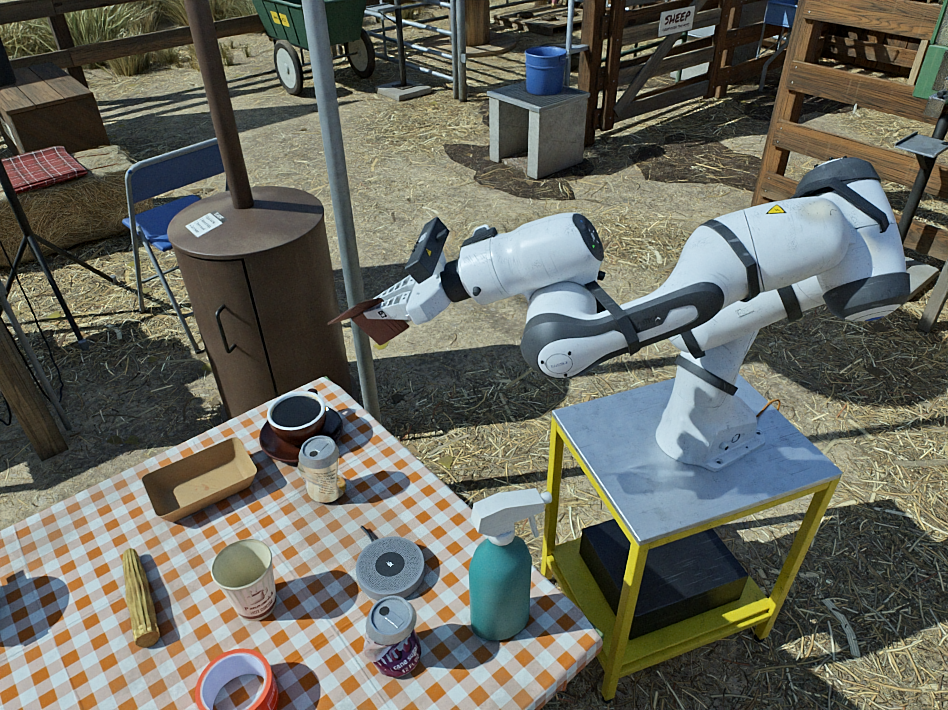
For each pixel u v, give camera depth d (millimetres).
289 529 1094
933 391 2454
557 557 1760
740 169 4080
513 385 2542
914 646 1690
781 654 1687
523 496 811
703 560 1623
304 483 1171
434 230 955
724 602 1628
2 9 4774
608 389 2510
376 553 1027
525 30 7069
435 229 958
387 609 864
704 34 5183
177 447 1248
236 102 5379
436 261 922
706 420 1310
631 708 1594
